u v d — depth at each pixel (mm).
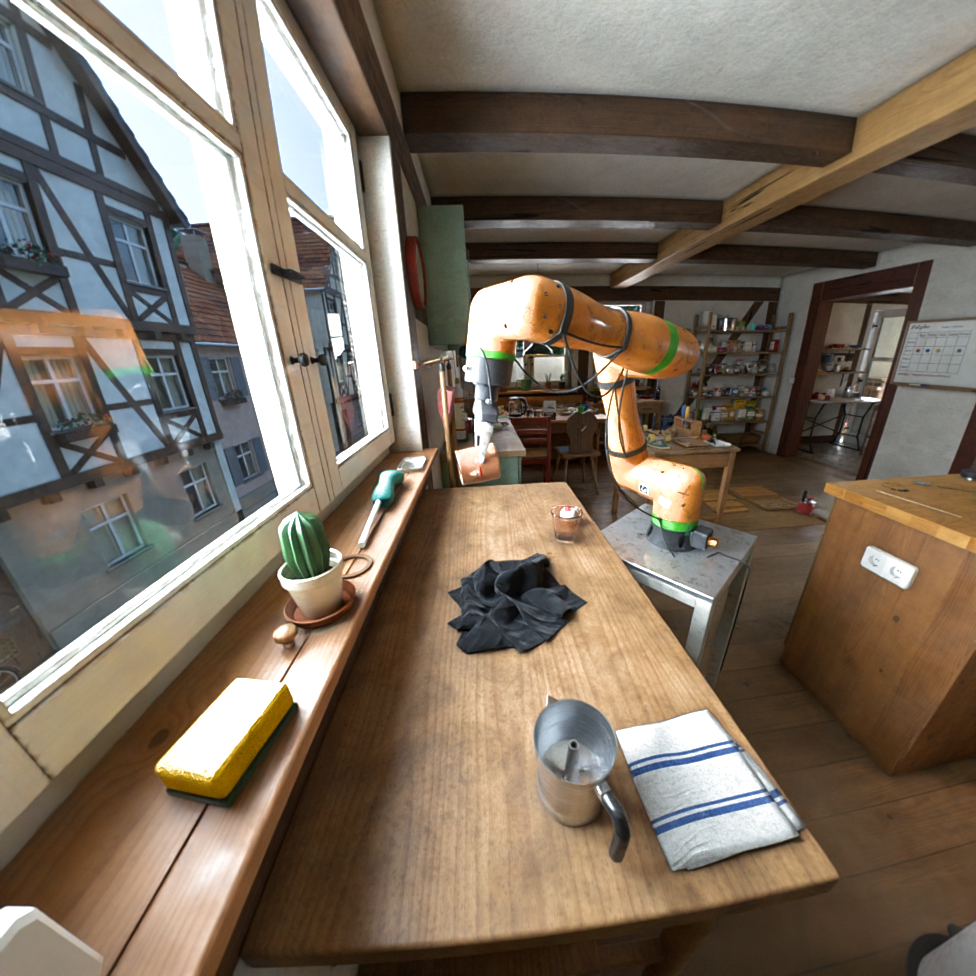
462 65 1115
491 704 503
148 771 284
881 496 1110
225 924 201
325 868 328
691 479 934
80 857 223
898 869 822
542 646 606
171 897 208
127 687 292
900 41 952
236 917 211
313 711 344
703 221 2226
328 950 273
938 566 918
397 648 611
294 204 642
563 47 1051
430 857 337
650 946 509
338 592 479
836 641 1239
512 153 1657
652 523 1055
